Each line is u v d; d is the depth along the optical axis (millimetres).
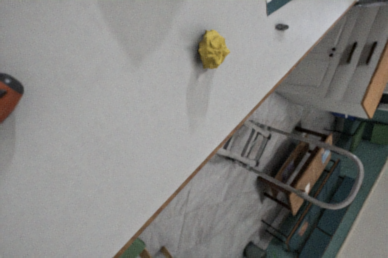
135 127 230
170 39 225
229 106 326
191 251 2054
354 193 1238
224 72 295
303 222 2804
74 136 192
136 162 245
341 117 3543
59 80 171
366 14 1615
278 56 373
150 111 236
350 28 1677
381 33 1533
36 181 183
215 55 238
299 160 2808
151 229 1589
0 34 142
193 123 286
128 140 229
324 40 1804
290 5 349
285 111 2456
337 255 2780
